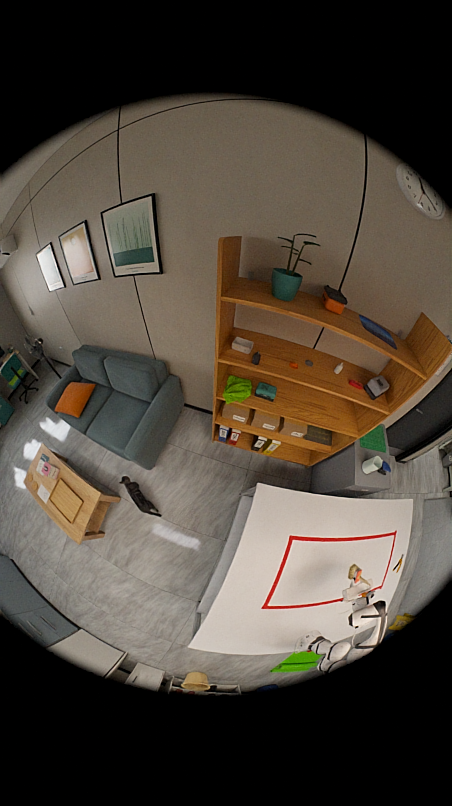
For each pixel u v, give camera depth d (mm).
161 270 819
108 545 1073
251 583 543
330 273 554
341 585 400
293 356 853
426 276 228
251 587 526
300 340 917
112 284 980
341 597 329
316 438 1270
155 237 649
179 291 924
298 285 508
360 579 261
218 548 1153
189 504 1409
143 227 604
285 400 1071
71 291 1102
